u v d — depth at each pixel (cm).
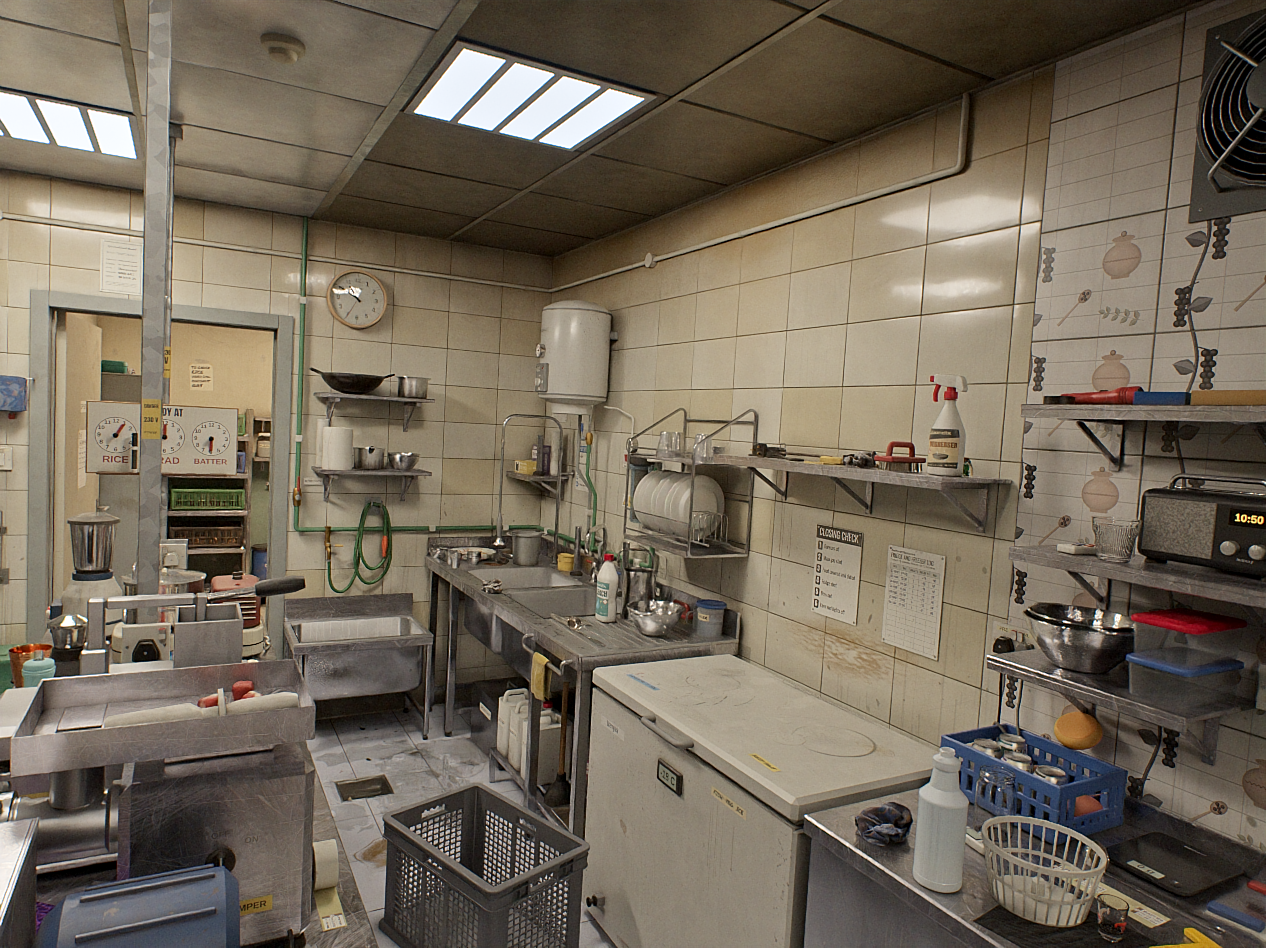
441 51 214.1
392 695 454.0
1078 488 194.6
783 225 293.4
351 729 425.5
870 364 254.7
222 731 112.2
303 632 422.4
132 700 128.0
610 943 262.2
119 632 247.6
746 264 312.4
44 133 300.5
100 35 217.9
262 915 118.8
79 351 412.1
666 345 363.4
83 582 268.5
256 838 117.6
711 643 302.4
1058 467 199.2
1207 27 171.8
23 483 367.0
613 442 406.5
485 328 462.4
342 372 427.8
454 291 452.4
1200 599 170.8
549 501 476.3
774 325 296.8
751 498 305.5
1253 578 154.9
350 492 434.6
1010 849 154.9
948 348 228.7
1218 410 147.0
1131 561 169.5
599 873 266.0
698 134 265.7
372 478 439.5
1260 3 163.4
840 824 171.9
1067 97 199.0
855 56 205.3
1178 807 173.8
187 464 294.0
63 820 111.8
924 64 207.7
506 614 338.6
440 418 454.4
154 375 173.4
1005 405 212.6
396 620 444.8
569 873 245.2
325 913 131.6
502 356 468.5
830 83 221.8
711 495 314.1
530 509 484.3
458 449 460.6
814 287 278.2
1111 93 189.5
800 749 211.6
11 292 359.5
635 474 362.4
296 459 417.0
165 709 112.0
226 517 692.3
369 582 436.2
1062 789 165.6
